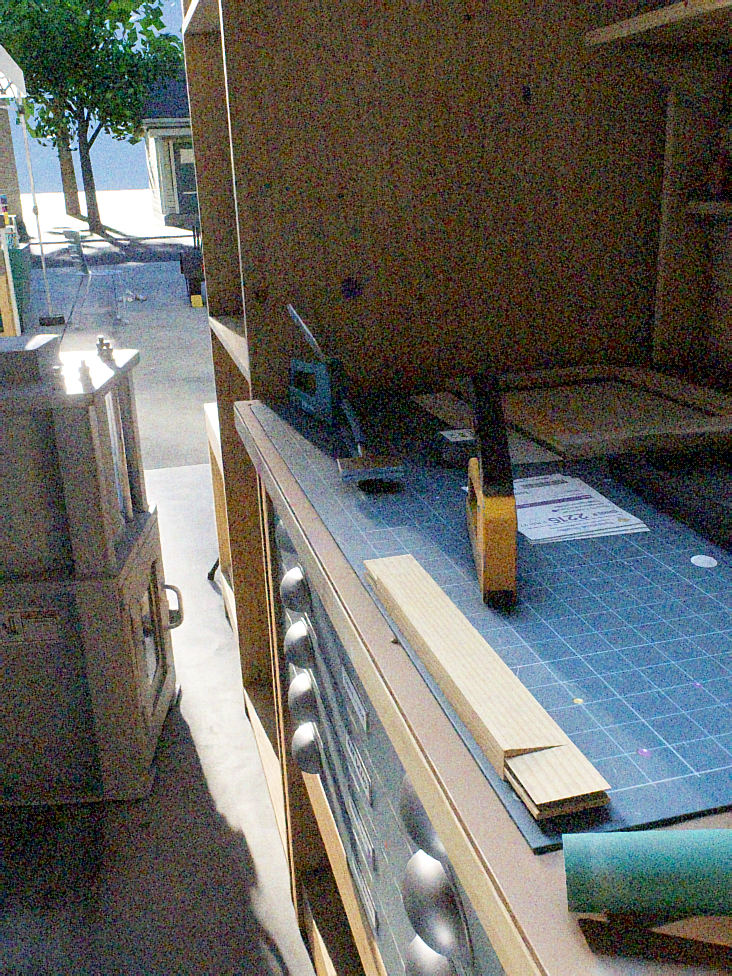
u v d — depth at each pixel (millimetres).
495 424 686
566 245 1388
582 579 691
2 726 1930
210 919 1594
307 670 1154
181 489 3834
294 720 1368
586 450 974
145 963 1509
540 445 1026
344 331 1342
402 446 1045
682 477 907
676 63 1263
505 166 1329
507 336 1408
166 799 1908
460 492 888
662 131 1373
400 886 769
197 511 3571
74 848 1777
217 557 3127
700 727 504
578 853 374
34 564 1790
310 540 793
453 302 1370
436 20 1246
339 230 1297
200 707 2238
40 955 1532
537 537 765
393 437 1083
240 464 2018
